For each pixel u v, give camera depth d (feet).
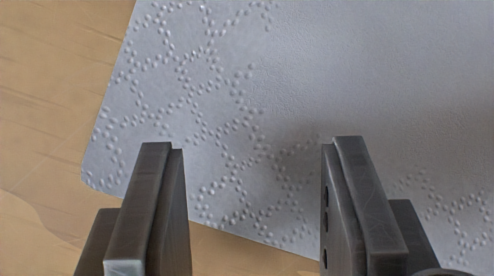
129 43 0.434
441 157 0.472
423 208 0.477
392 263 0.281
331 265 0.365
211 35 0.440
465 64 0.463
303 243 0.470
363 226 0.299
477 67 0.465
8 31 0.426
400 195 0.473
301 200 0.465
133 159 0.447
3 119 0.435
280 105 0.453
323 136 0.460
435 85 0.463
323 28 0.448
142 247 0.289
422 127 0.467
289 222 0.467
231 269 0.470
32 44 0.429
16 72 0.431
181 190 0.385
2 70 0.430
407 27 0.454
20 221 0.447
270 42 0.445
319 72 0.452
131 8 0.433
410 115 0.465
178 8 0.434
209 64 0.442
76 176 0.446
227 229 0.462
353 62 0.454
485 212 0.483
